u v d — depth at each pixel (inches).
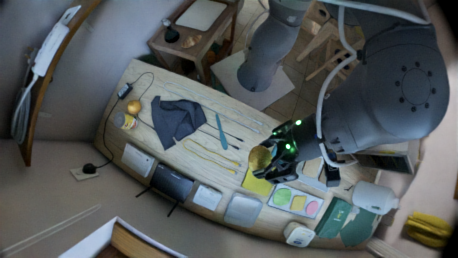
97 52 17.21
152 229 14.04
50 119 12.73
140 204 17.57
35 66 4.76
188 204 22.98
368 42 2.53
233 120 23.88
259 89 30.89
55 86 11.88
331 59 36.78
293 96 55.54
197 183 23.25
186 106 23.35
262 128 23.85
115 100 24.37
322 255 18.74
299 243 19.25
